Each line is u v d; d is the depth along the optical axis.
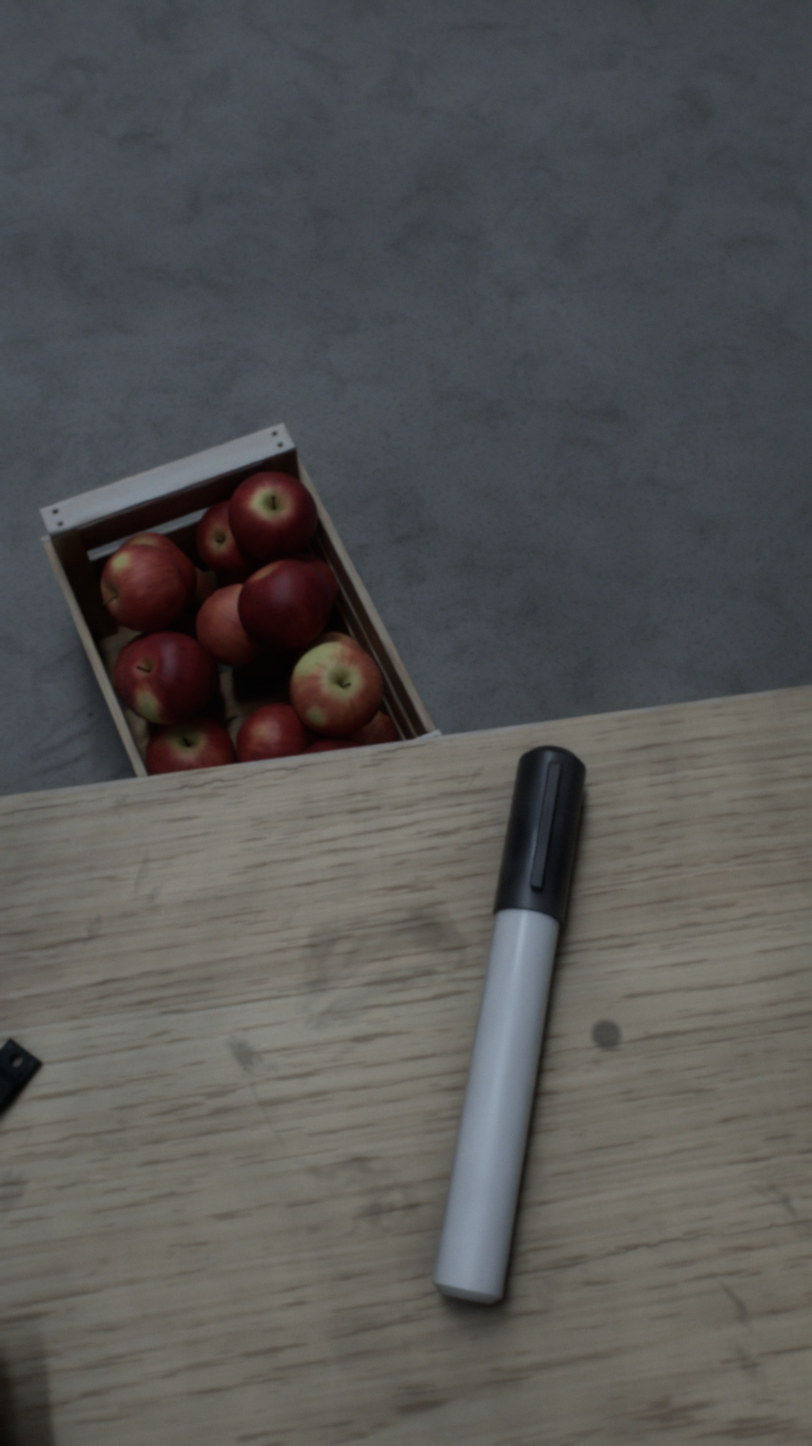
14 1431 0.298
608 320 1.557
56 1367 0.303
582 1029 0.335
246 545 1.213
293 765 0.362
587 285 1.576
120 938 0.342
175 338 1.535
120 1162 0.321
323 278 1.573
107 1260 0.312
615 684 1.372
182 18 1.737
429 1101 0.328
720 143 1.669
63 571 1.223
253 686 1.356
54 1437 0.298
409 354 1.532
